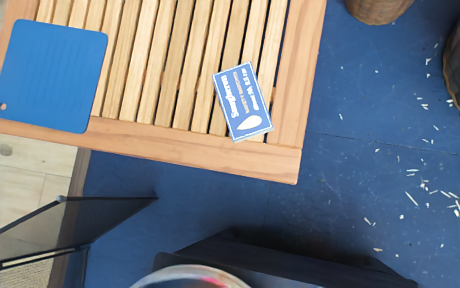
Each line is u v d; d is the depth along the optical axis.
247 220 1.112
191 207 1.140
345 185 1.085
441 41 1.090
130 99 0.734
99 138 0.733
